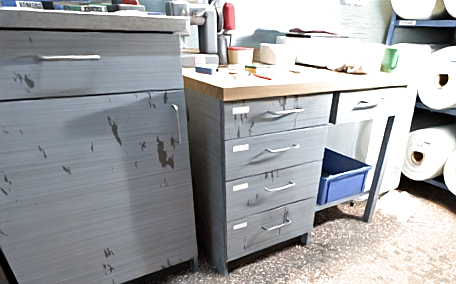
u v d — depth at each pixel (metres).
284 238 1.482
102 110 0.910
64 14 0.751
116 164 1.001
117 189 1.040
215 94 0.995
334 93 1.276
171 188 1.148
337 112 1.292
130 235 1.144
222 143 1.082
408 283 1.415
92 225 1.050
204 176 1.278
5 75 0.762
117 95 0.913
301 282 1.398
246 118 1.070
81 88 0.858
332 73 1.336
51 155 0.892
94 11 1.122
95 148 0.946
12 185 0.874
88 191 0.993
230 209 1.217
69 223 1.006
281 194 1.334
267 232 1.397
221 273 1.426
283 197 1.349
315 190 1.445
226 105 1.007
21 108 0.807
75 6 1.087
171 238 1.249
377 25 2.068
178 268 1.419
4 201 0.881
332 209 1.976
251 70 1.230
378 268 1.498
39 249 0.992
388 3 2.033
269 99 1.085
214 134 1.103
